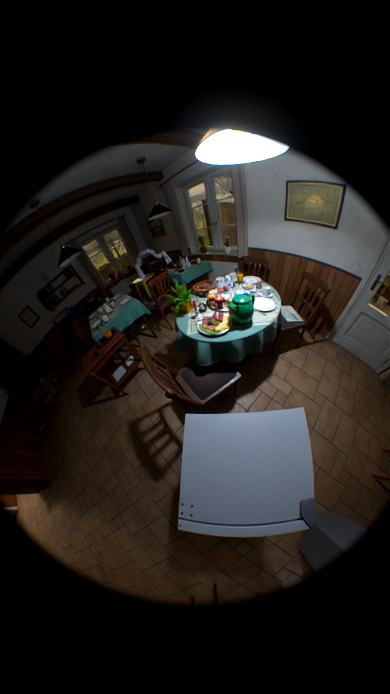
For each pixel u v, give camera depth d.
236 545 0.523
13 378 1.238
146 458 1.134
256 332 0.749
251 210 0.859
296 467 0.284
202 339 0.808
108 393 1.715
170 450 1.143
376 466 0.418
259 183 0.535
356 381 0.940
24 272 0.985
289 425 0.362
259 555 0.411
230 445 0.382
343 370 1.067
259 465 0.324
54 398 2.064
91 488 0.976
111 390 1.731
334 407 0.923
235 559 0.434
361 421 0.723
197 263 1.757
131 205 1.596
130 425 1.373
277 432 0.363
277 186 0.474
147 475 1.032
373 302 1.428
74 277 1.912
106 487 0.982
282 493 0.254
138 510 0.824
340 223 0.385
